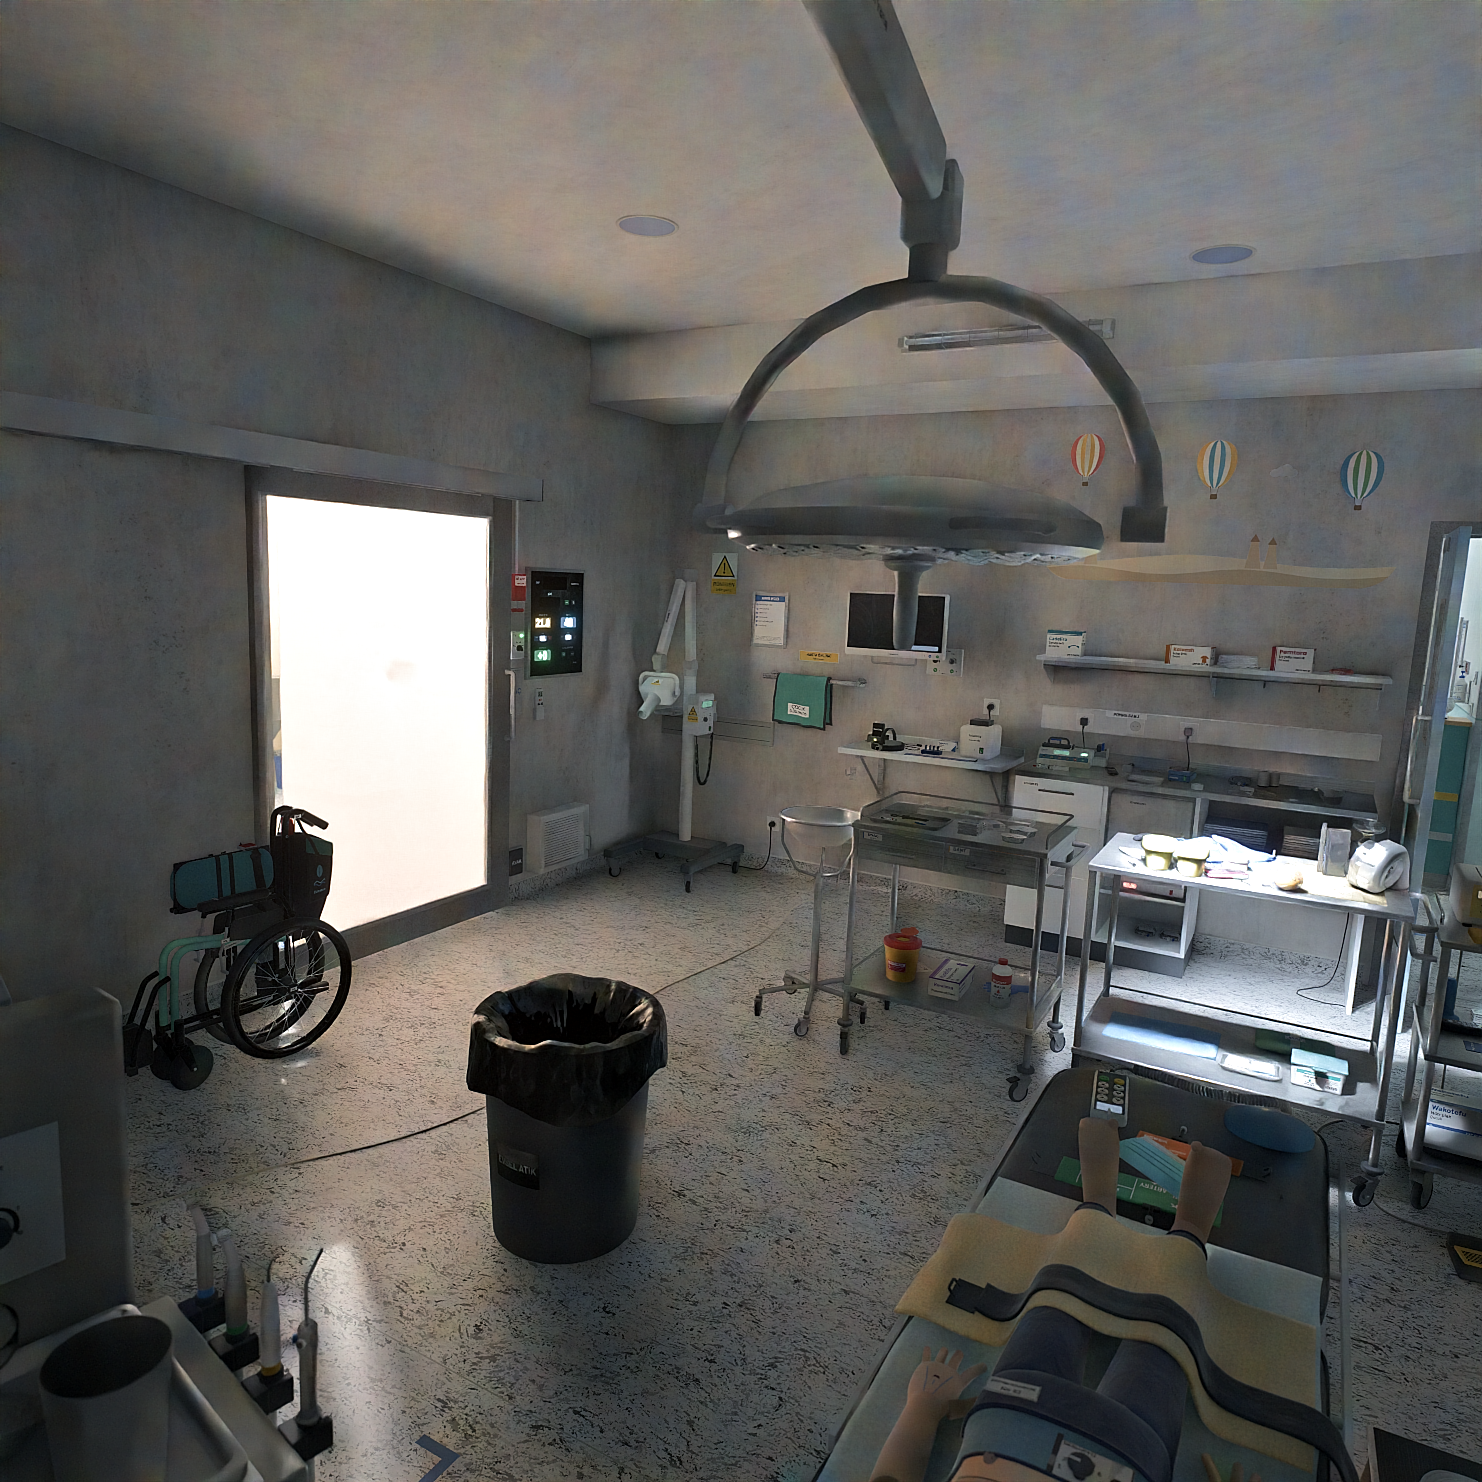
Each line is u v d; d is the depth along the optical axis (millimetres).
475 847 5266
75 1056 1033
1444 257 3815
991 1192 1661
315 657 4308
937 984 3831
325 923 3791
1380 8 2271
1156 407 5076
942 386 4901
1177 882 3233
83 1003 1047
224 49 2664
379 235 4095
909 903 5874
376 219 3909
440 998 4295
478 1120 3348
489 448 5122
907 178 1348
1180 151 3031
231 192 3688
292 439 4010
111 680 3641
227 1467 882
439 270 4535
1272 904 5057
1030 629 5491
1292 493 4830
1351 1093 3202
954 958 5018
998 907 5736
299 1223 2785
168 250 3653
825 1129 3382
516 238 4062
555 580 5612
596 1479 2032
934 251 1435
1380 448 4642
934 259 1437
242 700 4093
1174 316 4276
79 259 3405
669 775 6731
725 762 6511
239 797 4127
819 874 4201
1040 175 3245
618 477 6056
